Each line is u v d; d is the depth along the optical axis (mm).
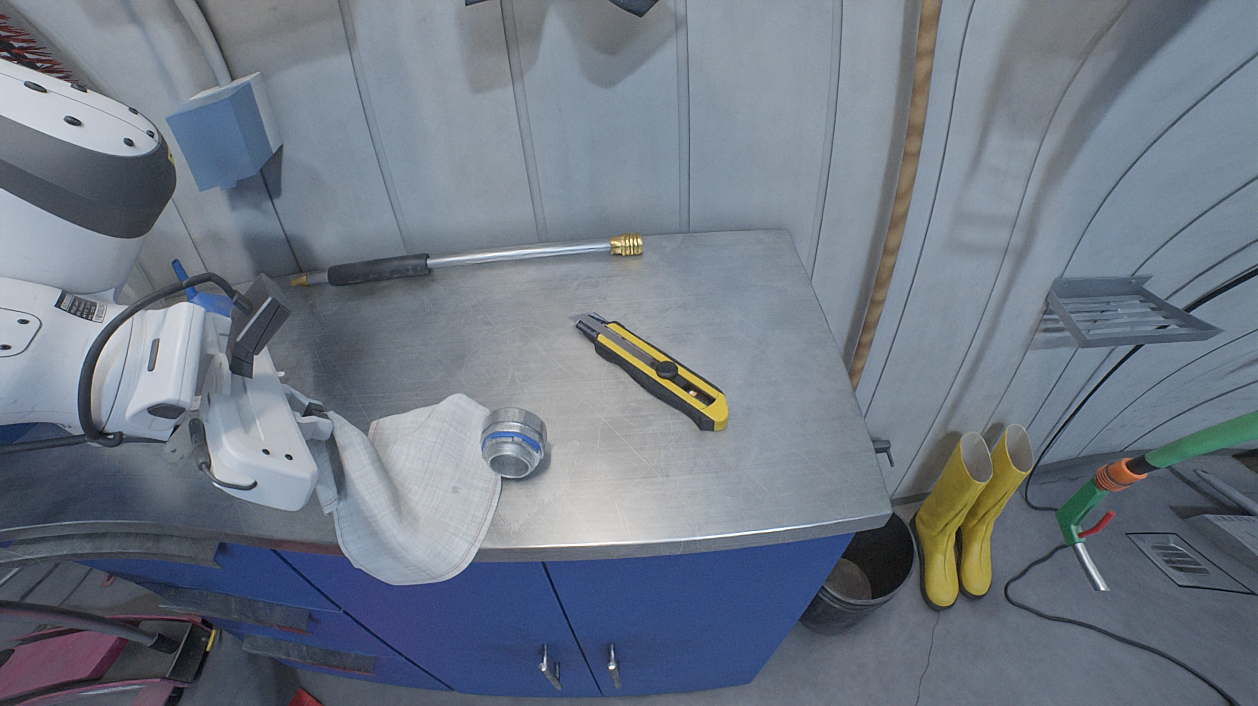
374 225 747
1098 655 1010
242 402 353
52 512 507
